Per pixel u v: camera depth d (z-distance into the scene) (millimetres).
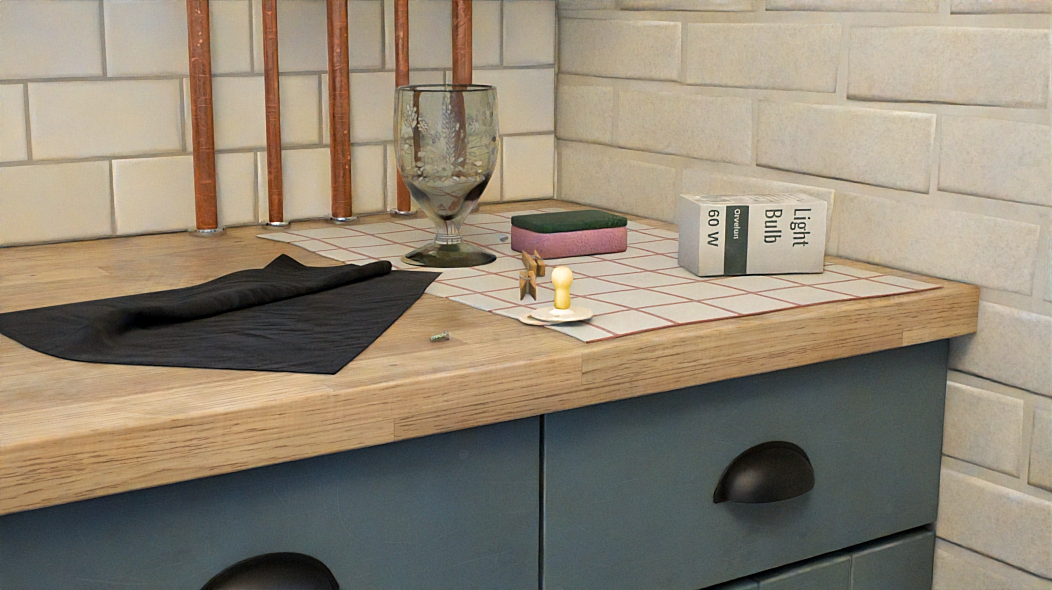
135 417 796
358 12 1494
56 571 802
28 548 791
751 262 1198
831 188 1307
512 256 1293
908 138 1220
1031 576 1166
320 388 856
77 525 804
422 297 1118
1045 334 1125
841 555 1175
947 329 1152
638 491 1032
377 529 915
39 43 1322
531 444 971
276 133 1428
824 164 1307
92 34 1348
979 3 1144
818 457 1131
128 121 1381
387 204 1555
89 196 1373
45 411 807
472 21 1572
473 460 947
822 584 1160
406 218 1521
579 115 1625
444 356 933
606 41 1565
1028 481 1154
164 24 1383
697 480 1063
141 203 1402
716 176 1437
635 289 1146
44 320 1030
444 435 931
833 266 1244
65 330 999
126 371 894
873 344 1106
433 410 892
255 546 869
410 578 936
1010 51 1125
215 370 897
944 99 1183
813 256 1206
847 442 1147
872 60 1244
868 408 1153
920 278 1199
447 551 948
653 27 1494
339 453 889
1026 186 1126
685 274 1210
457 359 926
